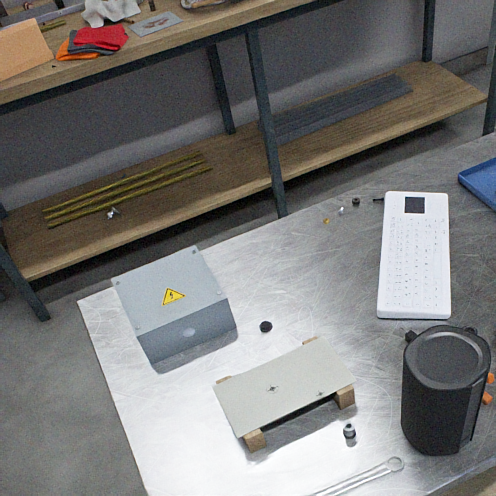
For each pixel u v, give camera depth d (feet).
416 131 9.735
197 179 8.571
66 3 6.702
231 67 8.727
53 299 8.232
